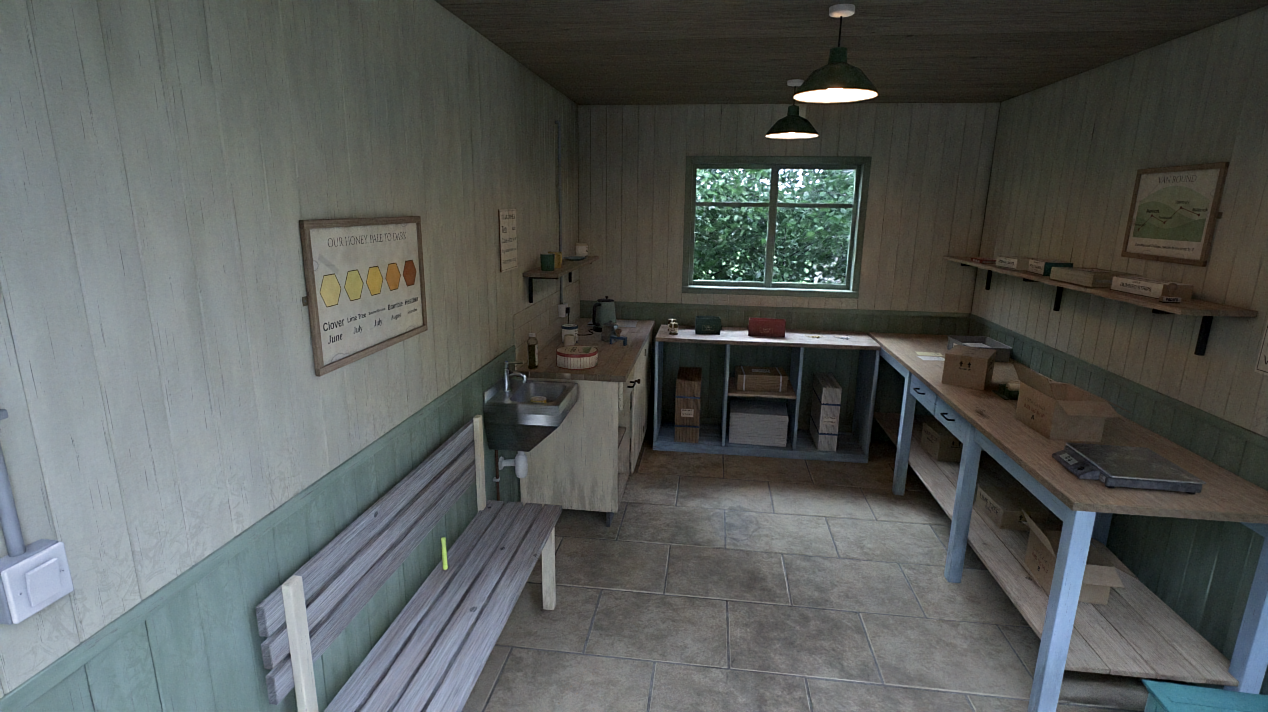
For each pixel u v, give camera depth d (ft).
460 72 8.241
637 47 9.476
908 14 7.691
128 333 3.701
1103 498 6.661
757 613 9.155
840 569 10.297
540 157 12.122
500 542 8.212
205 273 4.243
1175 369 8.356
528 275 11.250
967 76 11.232
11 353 3.084
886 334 15.148
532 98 11.448
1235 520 6.396
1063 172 11.264
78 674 3.491
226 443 4.494
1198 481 6.718
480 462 8.749
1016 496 10.465
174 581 4.076
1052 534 8.942
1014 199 13.071
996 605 9.407
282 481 5.108
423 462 7.265
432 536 8.017
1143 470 6.984
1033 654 8.384
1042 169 11.996
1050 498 7.239
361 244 6.042
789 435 15.429
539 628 8.771
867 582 9.950
